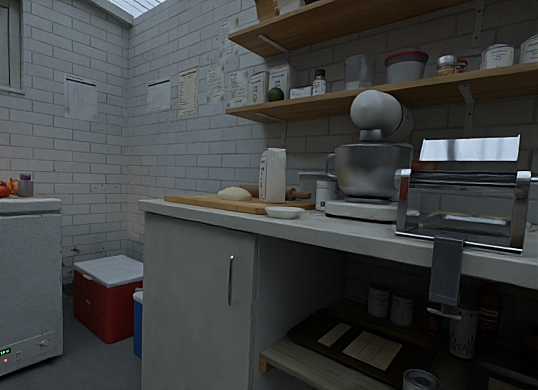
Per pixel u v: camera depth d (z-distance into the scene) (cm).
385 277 117.0
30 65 189.0
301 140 139.0
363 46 119.7
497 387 72.5
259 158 155.1
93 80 217.5
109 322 173.1
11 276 138.3
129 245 243.3
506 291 93.9
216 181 176.0
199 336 94.3
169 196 109.1
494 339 87.6
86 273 188.4
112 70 227.2
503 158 53.4
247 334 81.3
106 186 230.7
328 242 62.9
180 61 194.1
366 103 79.6
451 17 100.9
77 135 212.5
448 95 92.2
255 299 81.2
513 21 91.0
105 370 151.5
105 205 231.3
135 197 235.0
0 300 135.9
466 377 77.0
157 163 214.3
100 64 220.4
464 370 79.9
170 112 202.6
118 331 176.8
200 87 182.5
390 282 115.9
